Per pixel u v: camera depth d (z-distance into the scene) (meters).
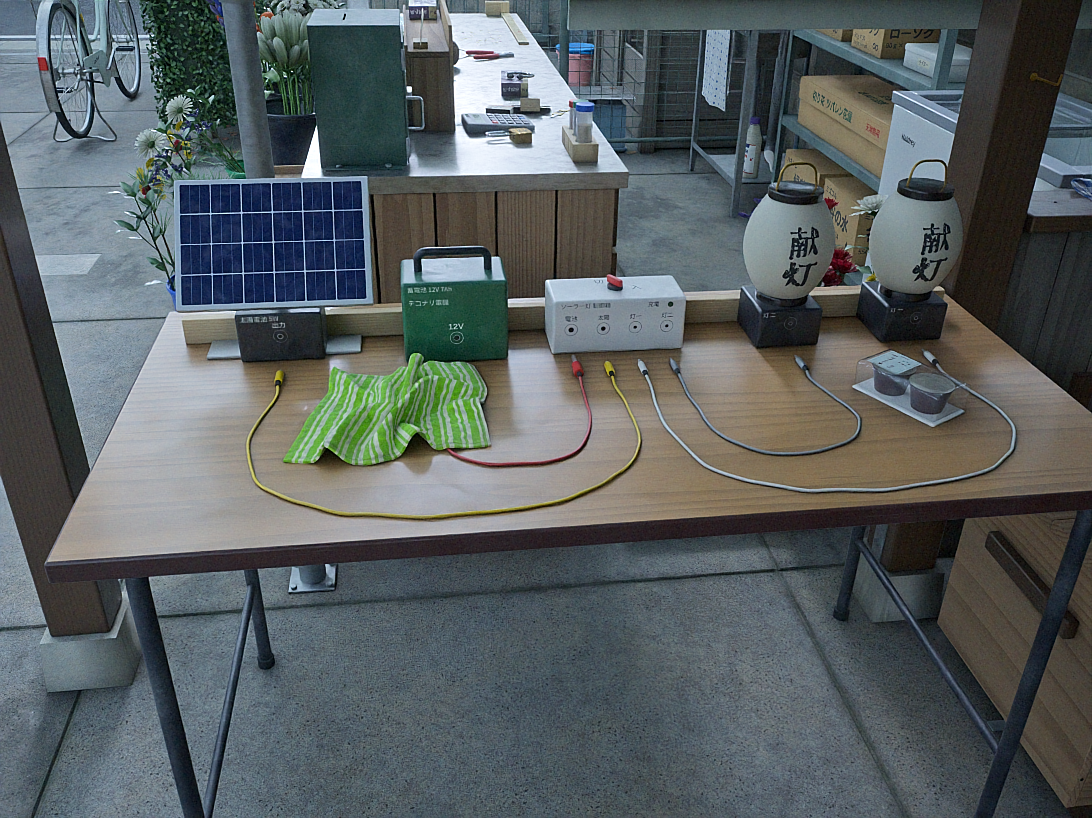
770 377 1.416
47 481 1.639
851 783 1.681
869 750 1.746
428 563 2.177
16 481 1.631
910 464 1.219
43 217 4.129
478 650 1.944
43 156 4.925
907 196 1.443
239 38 1.561
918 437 1.276
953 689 1.599
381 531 1.081
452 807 1.624
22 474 1.626
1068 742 1.563
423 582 2.121
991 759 1.731
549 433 1.269
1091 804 1.585
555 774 1.686
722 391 1.376
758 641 1.980
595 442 1.251
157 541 1.058
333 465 1.194
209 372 1.398
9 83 6.386
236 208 1.398
